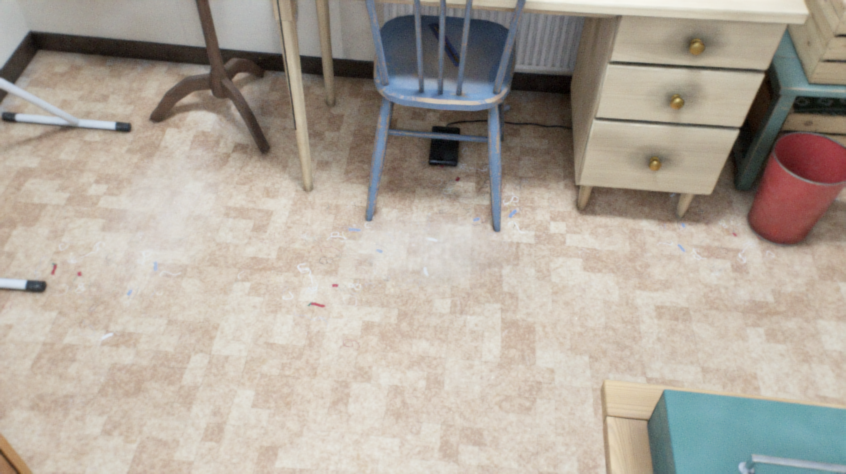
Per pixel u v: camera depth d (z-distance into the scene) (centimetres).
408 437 181.0
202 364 192.5
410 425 183.0
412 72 200.9
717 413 91.3
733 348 200.4
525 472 176.4
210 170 237.7
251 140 247.3
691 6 171.5
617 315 205.9
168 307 203.6
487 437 181.6
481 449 179.6
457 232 223.8
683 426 90.0
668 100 192.8
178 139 246.5
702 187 213.7
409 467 176.3
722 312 207.8
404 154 245.1
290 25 189.0
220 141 246.5
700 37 179.1
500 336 200.3
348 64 266.1
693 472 86.4
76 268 211.4
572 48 245.3
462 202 231.8
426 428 182.7
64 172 235.2
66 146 242.7
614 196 235.4
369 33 257.7
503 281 212.3
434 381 191.0
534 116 259.4
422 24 215.4
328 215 226.7
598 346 199.3
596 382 192.3
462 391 189.4
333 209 228.4
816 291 213.6
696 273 216.3
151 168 237.5
